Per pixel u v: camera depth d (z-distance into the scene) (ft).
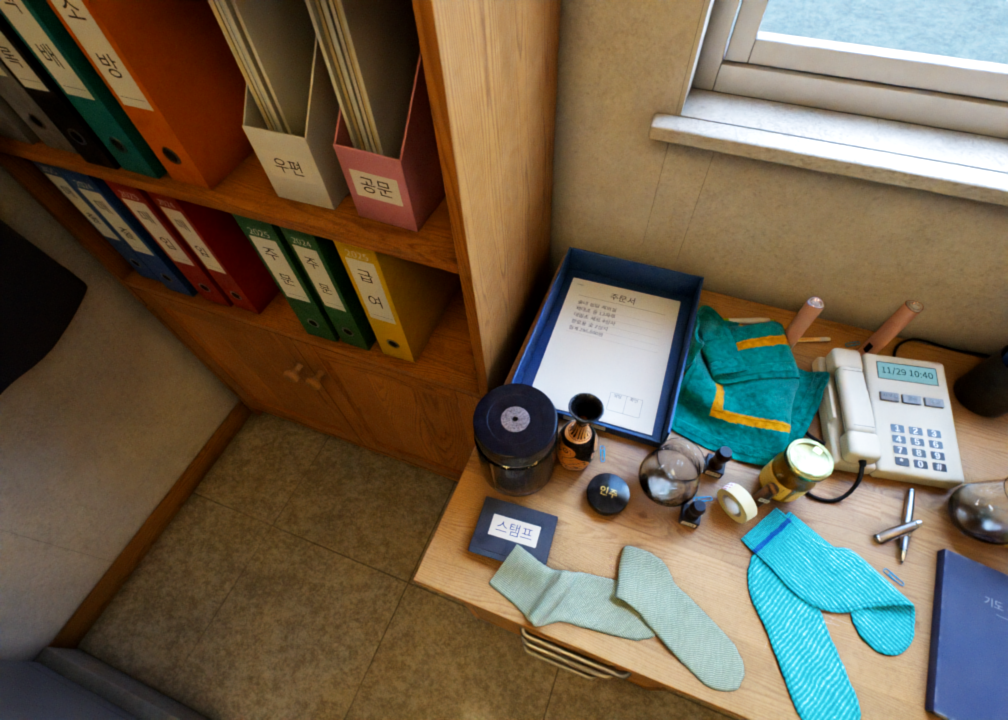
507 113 1.956
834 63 2.267
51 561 3.877
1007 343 2.781
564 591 2.159
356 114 1.951
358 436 4.751
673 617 2.149
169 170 2.406
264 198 2.377
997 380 2.481
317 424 4.910
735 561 2.283
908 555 2.279
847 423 2.437
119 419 4.062
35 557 3.752
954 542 2.306
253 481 5.062
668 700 3.978
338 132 1.986
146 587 4.533
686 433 2.623
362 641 4.256
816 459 2.168
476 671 4.117
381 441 4.697
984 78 2.123
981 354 2.876
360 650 4.219
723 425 2.592
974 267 2.502
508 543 2.301
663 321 3.020
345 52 1.758
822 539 2.314
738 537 2.340
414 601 4.417
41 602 3.898
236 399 5.238
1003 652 2.020
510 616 2.181
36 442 3.521
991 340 2.802
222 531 4.794
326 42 1.754
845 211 2.505
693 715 3.921
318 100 2.025
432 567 2.299
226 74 2.315
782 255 2.839
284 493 4.986
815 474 2.130
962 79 2.152
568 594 2.209
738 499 2.257
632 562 2.261
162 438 4.509
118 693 3.785
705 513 2.405
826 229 2.618
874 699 1.988
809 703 1.974
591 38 2.277
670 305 3.086
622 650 2.101
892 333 2.630
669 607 2.173
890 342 2.923
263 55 1.906
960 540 2.310
